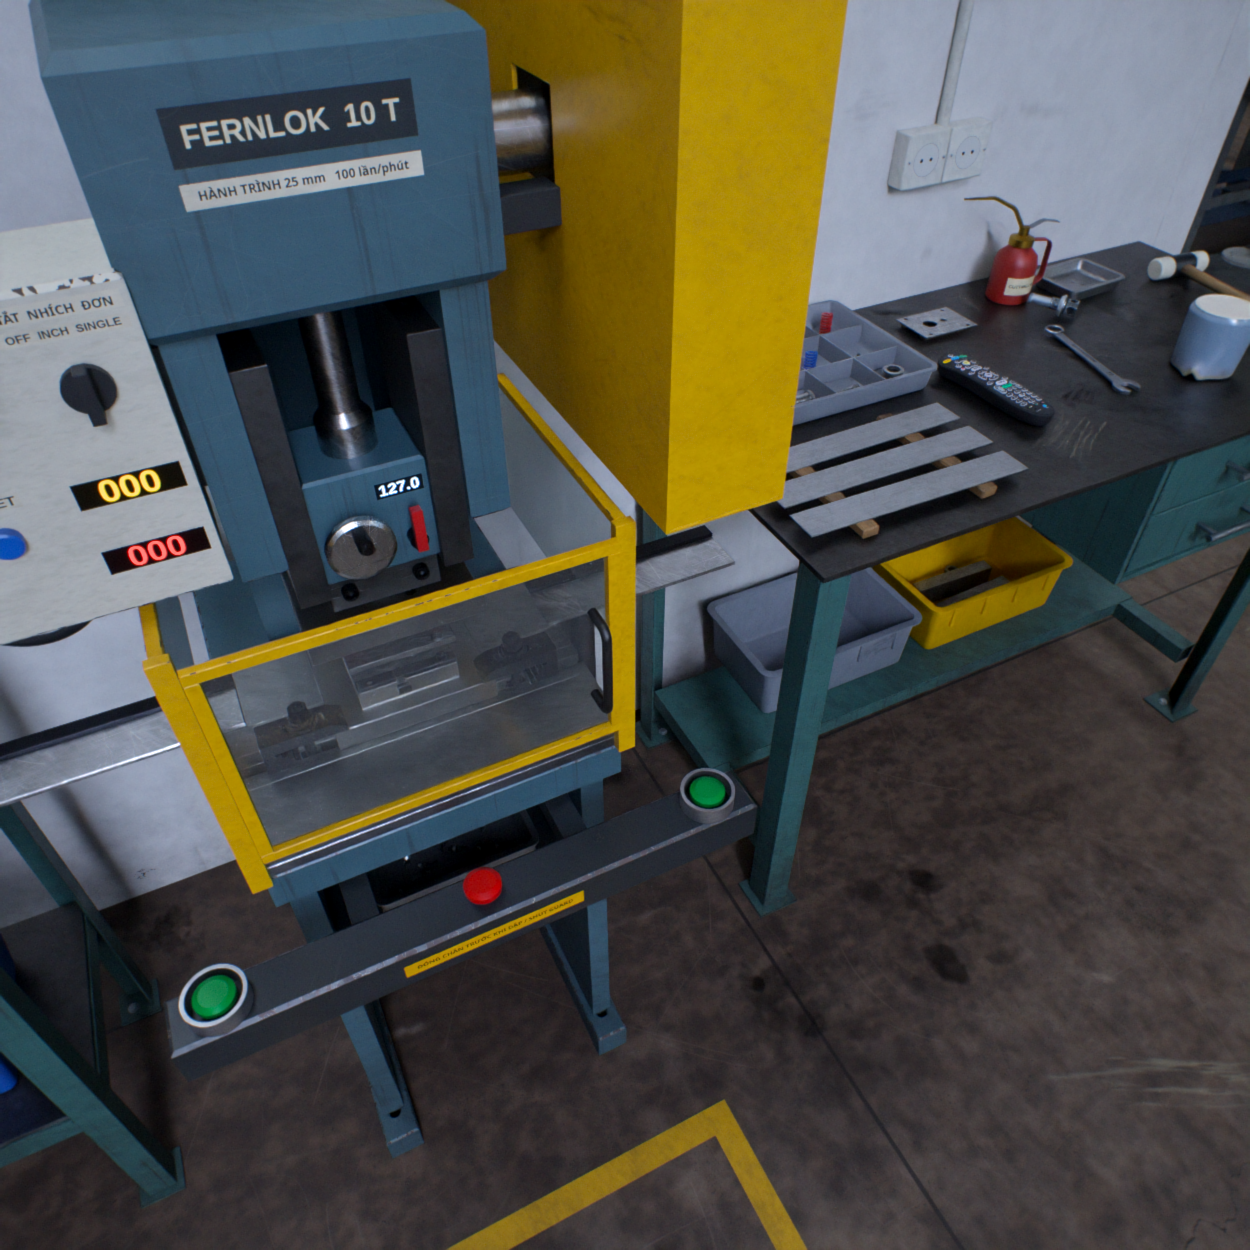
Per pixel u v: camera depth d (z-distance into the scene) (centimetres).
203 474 75.9
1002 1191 141.3
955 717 211.0
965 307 170.1
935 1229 137.7
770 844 164.0
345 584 92.1
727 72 56.4
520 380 148.3
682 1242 136.8
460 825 103.9
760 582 205.3
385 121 63.5
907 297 173.5
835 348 152.0
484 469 86.5
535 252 84.9
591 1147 146.3
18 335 60.6
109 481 68.8
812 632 129.0
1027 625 208.9
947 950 169.8
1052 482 128.9
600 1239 137.2
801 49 57.6
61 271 61.3
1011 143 163.0
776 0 55.1
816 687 137.9
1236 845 185.7
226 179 61.4
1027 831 188.5
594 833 105.4
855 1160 144.6
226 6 64.2
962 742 205.6
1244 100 320.5
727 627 190.1
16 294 59.3
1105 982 165.2
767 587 199.2
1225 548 255.0
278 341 110.0
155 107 57.4
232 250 64.1
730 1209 139.9
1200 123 180.3
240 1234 138.1
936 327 161.9
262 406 74.7
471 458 85.1
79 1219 139.7
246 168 61.5
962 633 204.7
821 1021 160.5
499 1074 154.5
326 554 84.0
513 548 168.5
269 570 82.9
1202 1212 139.1
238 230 63.5
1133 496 152.1
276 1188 142.5
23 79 99.6
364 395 118.8
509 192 74.8
